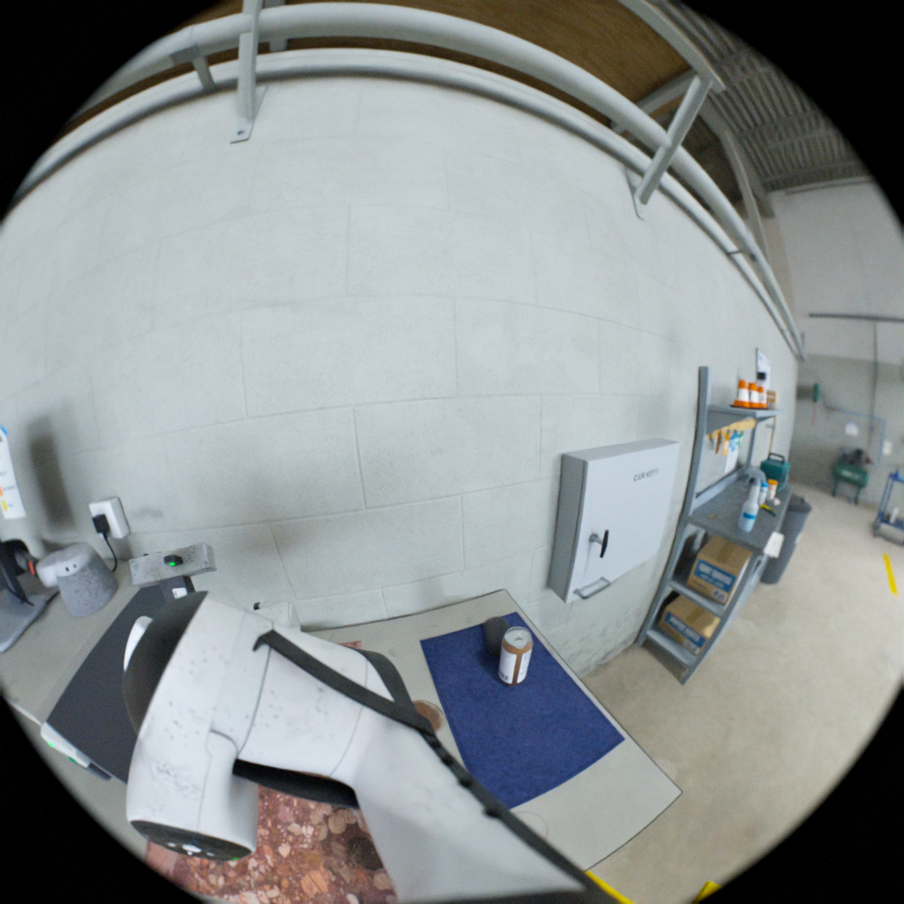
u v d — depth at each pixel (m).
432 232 0.437
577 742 0.266
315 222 0.364
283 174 0.307
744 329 1.014
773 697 0.459
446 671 0.443
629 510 0.666
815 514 1.663
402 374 0.489
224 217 0.296
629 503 0.658
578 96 0.292
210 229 0.293
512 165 0.438
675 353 0.751
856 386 1.326
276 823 0.119
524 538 0.673
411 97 0.313
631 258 0.604
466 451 0.565
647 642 1.179
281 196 0.324
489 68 0.319
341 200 0.365
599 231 0.550
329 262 0.396
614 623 1.015
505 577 0.685
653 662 1.035
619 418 0.699
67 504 0.254
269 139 0.263
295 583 0.505
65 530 0.252
